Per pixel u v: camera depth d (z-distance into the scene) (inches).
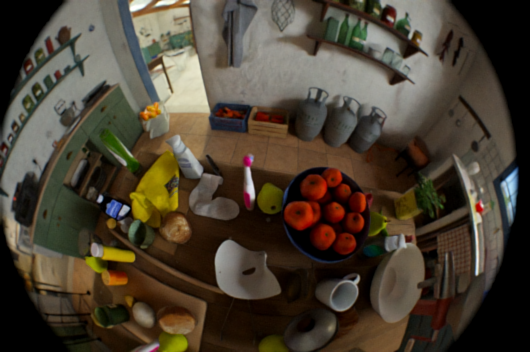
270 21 31.69
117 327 16.71
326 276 12.98
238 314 10.88
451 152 27.86
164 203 16.47
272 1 24.83
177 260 13.59
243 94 60.75
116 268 11.42
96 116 33.02
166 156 20.33
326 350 7.43
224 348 8.20
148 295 10.20
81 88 26.26
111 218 13.83
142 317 7.37
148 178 17.72
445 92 21.80
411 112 41.83
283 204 13.73
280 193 15.10
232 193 18.16
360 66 37.15
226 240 15.23
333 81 46.64
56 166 17.42
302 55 40.98
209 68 50.59
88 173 35.62
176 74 110.66
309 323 10.05
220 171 18.24
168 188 17.39
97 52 24.79
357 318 8.36
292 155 59.03
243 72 51.34
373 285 9.87
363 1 13.39
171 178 18.16
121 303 8.44
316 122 51.91
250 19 31.62
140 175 19.12
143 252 12.97
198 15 29.55
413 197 13.12
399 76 30.31
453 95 18.91
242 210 17.08
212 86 58.62
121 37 28.85
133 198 15.42
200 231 15.59
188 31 174.07
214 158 57.62
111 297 8.71
